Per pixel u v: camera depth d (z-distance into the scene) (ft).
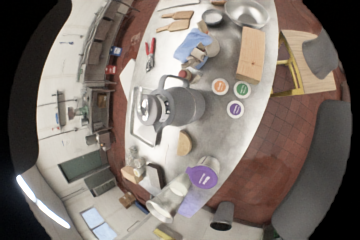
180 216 4.295
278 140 2.960
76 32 2.937
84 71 4.341
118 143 8.660
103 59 6.448
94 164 9.711
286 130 2.724
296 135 2.461
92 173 9.126
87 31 3.703
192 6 1.140
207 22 1.039
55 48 2.109
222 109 1.376
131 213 8.639
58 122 4.384
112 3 2.782
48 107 3.455
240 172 3.966
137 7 4.959
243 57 0.865
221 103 1.367
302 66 0.714
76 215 4.374
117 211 8.096
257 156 3.507
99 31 3.722
